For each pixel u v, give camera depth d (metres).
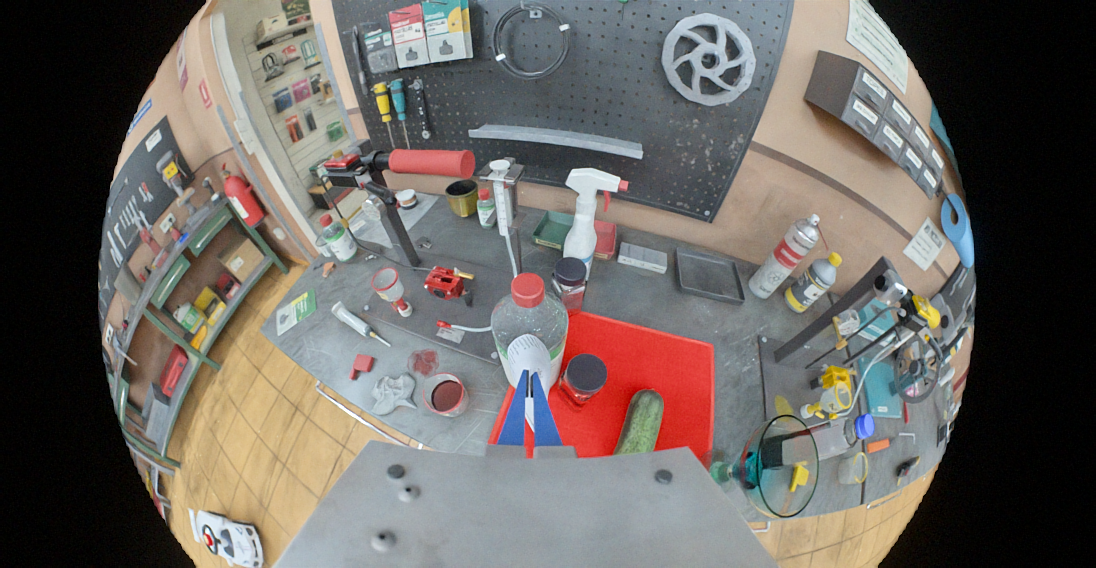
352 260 0.602
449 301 0.513
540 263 0.583
